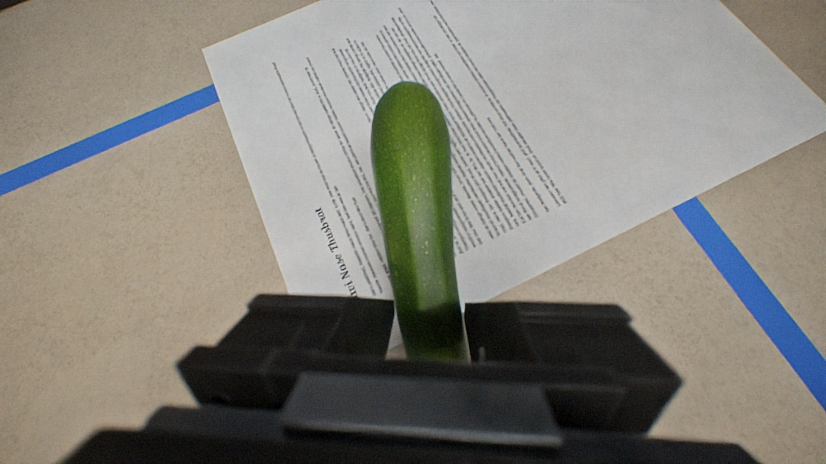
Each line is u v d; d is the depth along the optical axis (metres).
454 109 0.196
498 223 0.175
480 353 0.095
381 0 0.223
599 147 0.184
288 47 0.217
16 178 0.201
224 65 0.216
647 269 0.165
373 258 0.174
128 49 0.225
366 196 0.184
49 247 0.187
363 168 0.189
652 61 0.197
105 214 0.191
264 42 0.219
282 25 0.222
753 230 0.167
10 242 0.189
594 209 0.174
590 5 0.212
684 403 0.147
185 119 0.206
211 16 0.229
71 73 0.222
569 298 0.163
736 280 0.160
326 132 0.197
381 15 0.220
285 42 0.218
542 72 0.200
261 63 0.214
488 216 0.176
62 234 0.189
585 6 0.212
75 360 0.169
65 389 0.165
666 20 0.205
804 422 0.143
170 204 0.190
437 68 0.205
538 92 0.196
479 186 0.181
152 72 0.218
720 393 0.148
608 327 0.057
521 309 0.059
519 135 0.189
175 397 0.161
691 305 0.159
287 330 0.057
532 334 0.055
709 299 0.159
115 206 0.192
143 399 0.161
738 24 0.201
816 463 0.138
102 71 0.221
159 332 0.170
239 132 0.200
